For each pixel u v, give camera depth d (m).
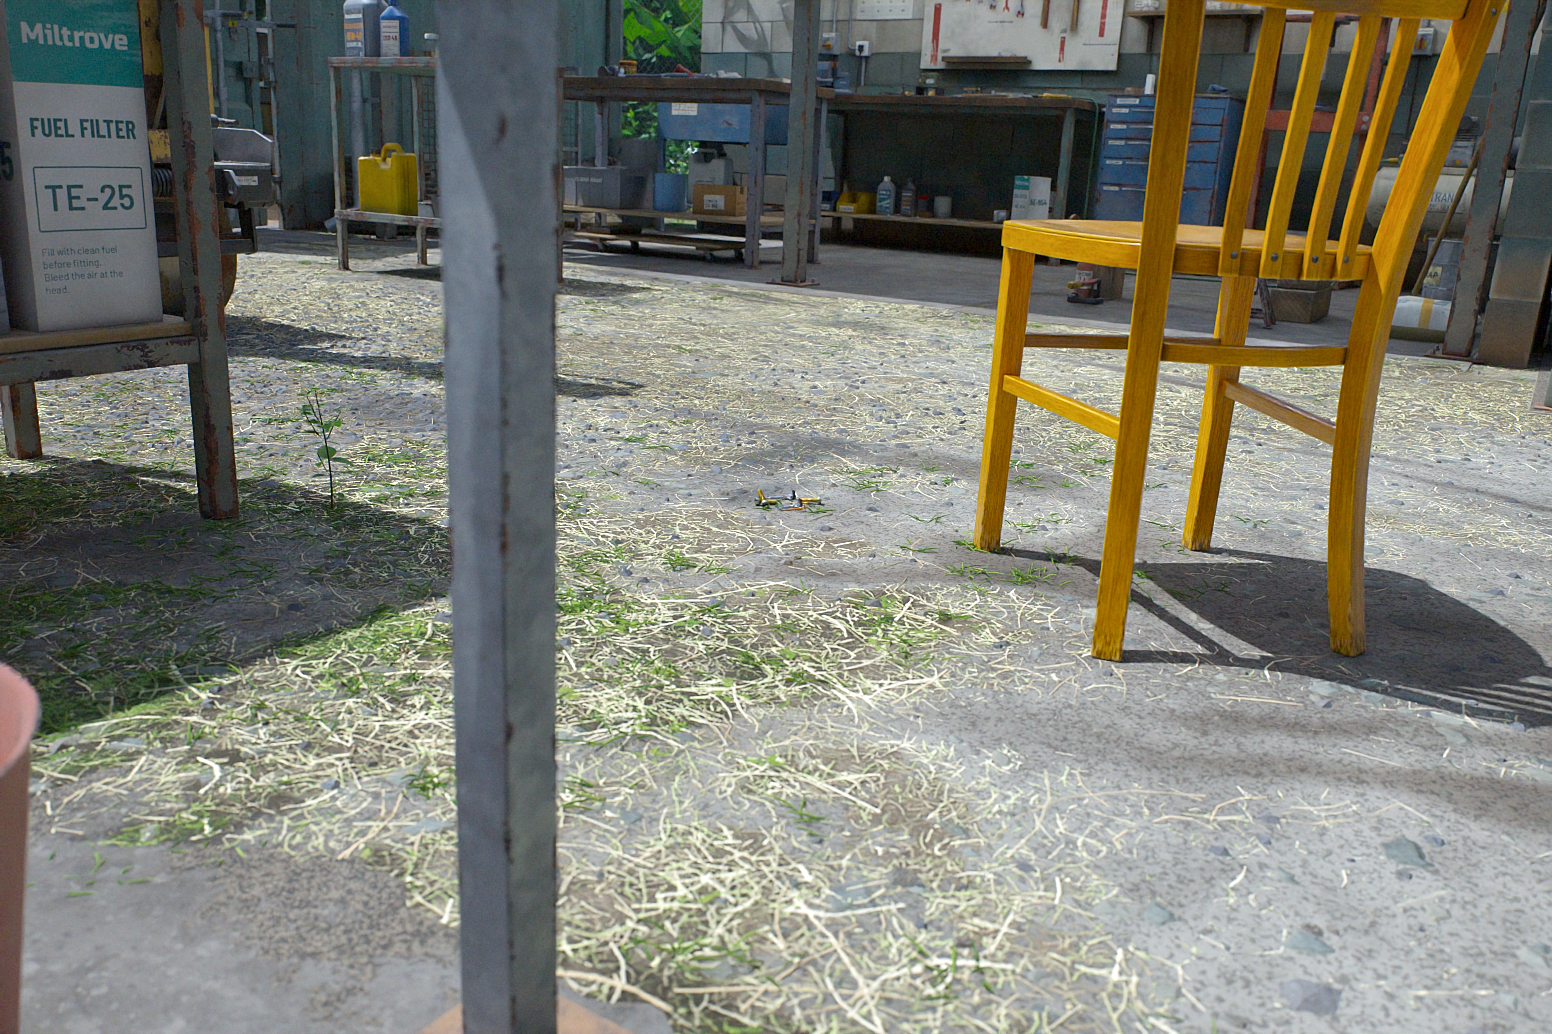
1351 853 1.024
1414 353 4.097
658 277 5.350
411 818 1.009
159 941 0.833
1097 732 1.224
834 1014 0.800
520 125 0.572
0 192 1.518
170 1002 0.775
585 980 0.815
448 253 0.594
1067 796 1.096
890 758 1.151
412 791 1.052
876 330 4.048
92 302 1.589
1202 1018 0.815
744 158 8.739
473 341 0.597
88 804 0.995
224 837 0.959
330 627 1.393
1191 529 1.827
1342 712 1.297
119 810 0.989
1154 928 0.910
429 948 0.840
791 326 4.004
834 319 4.274
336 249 6.009
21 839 0.567
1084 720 1.250
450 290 0.599
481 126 0.566
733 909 0.909
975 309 4.730
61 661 1.271
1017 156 7.693
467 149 0.574
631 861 0.964
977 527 1.786
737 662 1.352
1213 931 0.910
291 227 7.088
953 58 7.651
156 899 0.878
